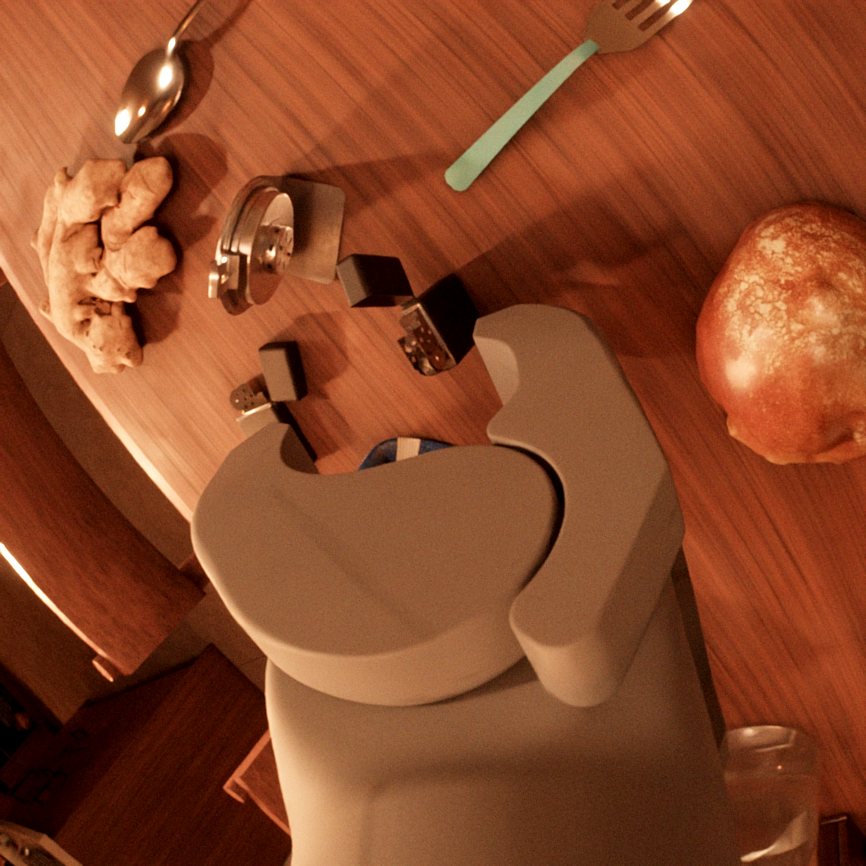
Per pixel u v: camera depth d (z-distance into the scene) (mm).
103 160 294
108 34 280
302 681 92
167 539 1706
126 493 1682
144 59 275
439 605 80
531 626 71
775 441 220
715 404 274
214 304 343
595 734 71
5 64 311
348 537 100
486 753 72
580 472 90
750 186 225
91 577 505
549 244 268
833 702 324
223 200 310
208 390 374
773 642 320
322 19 247
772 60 194
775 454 230
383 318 312
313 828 73
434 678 78
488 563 82
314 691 92
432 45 240
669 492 83
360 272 231
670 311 263
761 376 207
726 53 200
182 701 1709
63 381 1572
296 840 78
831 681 318
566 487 88
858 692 314
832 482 268
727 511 295
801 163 211
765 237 203
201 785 1606
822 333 187
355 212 291
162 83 285
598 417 98
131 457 1599
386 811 67
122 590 516
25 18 290
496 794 65
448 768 71
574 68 217
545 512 86
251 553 108
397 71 251
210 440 393
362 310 314
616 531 77
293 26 253
